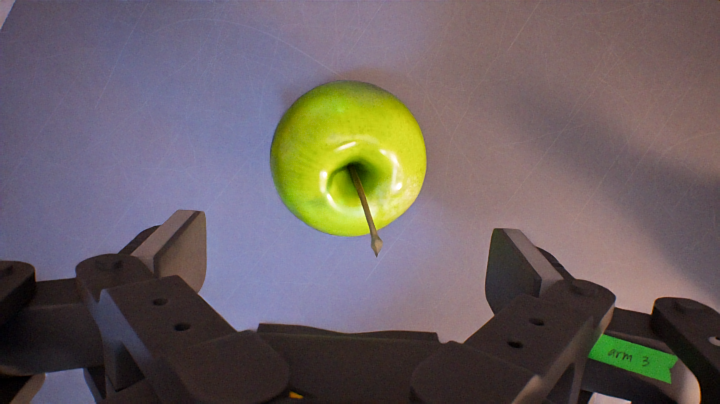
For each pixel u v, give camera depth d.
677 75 0.300
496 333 0.083
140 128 0.306
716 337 0.096
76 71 0.304
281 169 0.244
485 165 0.306
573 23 0.298
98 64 0.303
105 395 0.101
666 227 0.308
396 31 0.300
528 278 0.124
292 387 0.077
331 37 0.300
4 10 1.113
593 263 0.310
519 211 0.308
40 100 0.305
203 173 0.308
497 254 0.150
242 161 0.307
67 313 0.104
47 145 0.308
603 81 0.301
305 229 0.310
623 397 0.110
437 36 0.300
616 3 0.297
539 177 0.306
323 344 0.089
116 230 0.312
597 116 0.303
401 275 0.312
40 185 0.310
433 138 0.305
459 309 0.314
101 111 0.306
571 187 0.306
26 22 0.302
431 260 0.311
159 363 0.070
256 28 0.300
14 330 0.102
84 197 0.310
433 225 0.309
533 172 0.306
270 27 0.300
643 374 0.107
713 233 0.308
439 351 0.073
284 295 0.314
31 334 0.103
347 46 0.301
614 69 0.300
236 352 0.069
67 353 0.106
